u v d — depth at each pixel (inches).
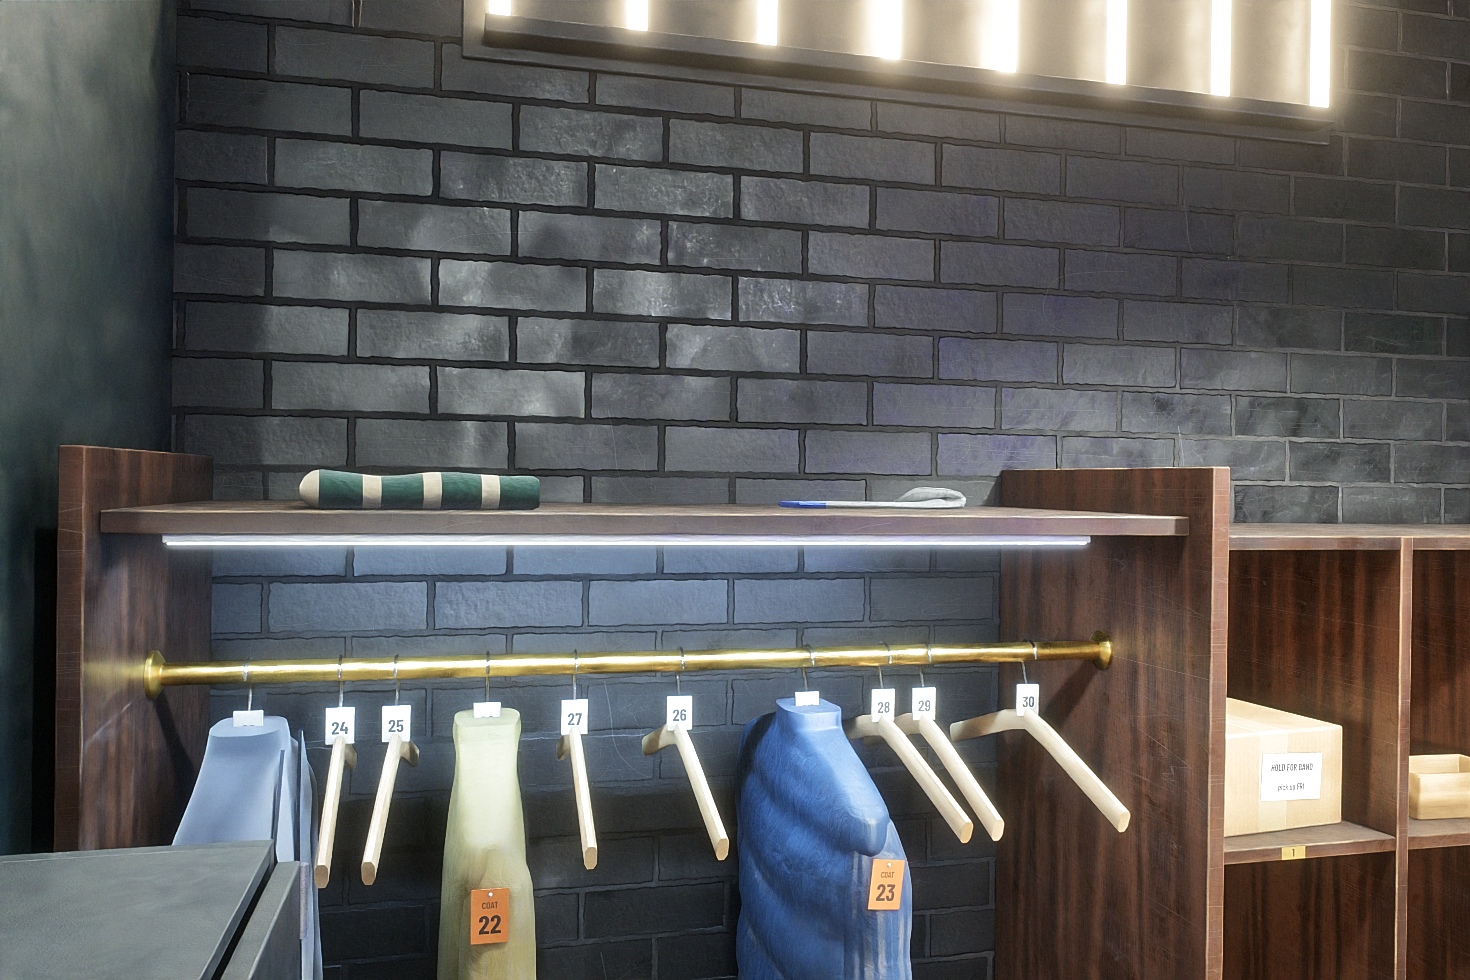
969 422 67.02
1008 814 66.02
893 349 65.82
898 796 66.07
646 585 62.34
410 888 59.37
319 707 58.21
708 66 62.37
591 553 61.59
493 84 60.15
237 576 57.20
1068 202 68.53
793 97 64.23
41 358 39.04
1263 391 72.00
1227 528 48.48
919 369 66.22
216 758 44.05
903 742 51.08
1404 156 74.55
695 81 62.60
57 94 40.23
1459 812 57.94
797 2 63.76
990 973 67.59
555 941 61.24
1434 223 75.18
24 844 38.09
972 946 67.29
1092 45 68.33
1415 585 68.82
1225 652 48.50
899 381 65.92
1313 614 60.13
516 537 43.38
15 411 36.85
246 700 57.35
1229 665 66.66
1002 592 67.11
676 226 62.62
